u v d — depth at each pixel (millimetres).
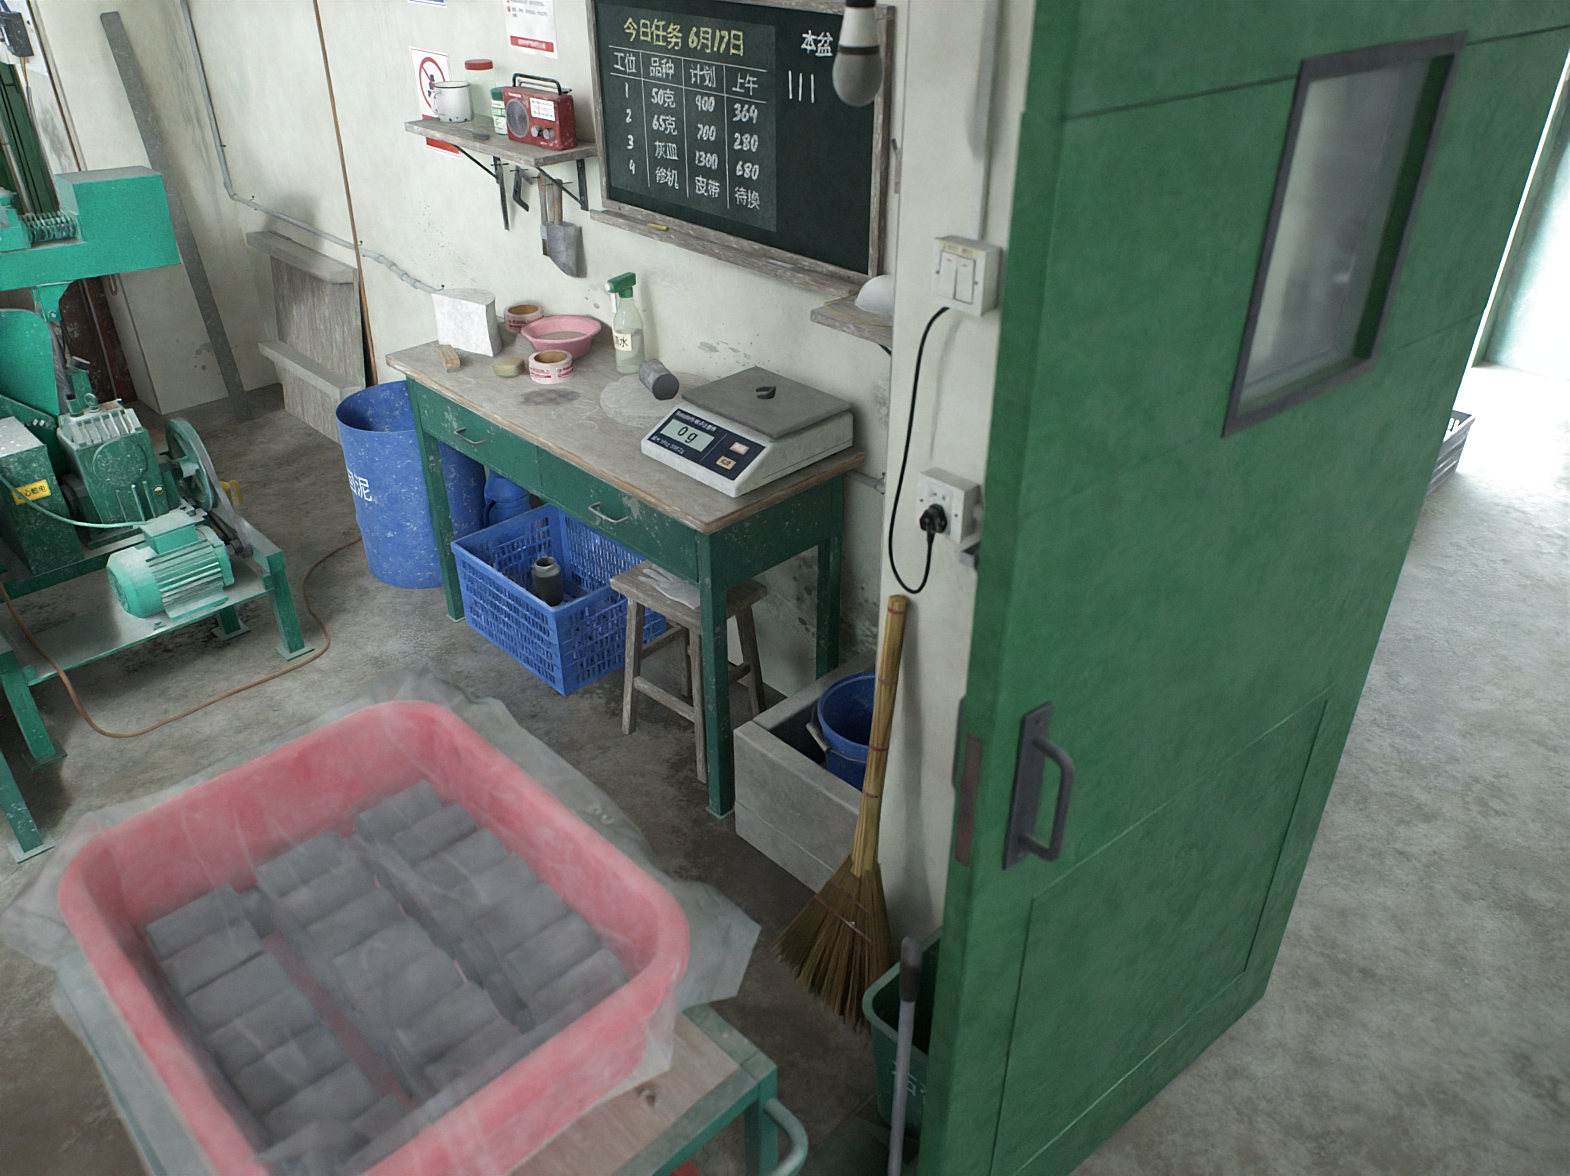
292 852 1482
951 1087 1508
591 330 3015
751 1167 1450
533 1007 1315
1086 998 1677
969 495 1681
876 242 2261
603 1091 1315
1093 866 1491
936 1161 1602
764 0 2236
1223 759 1627
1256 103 1032
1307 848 2048
